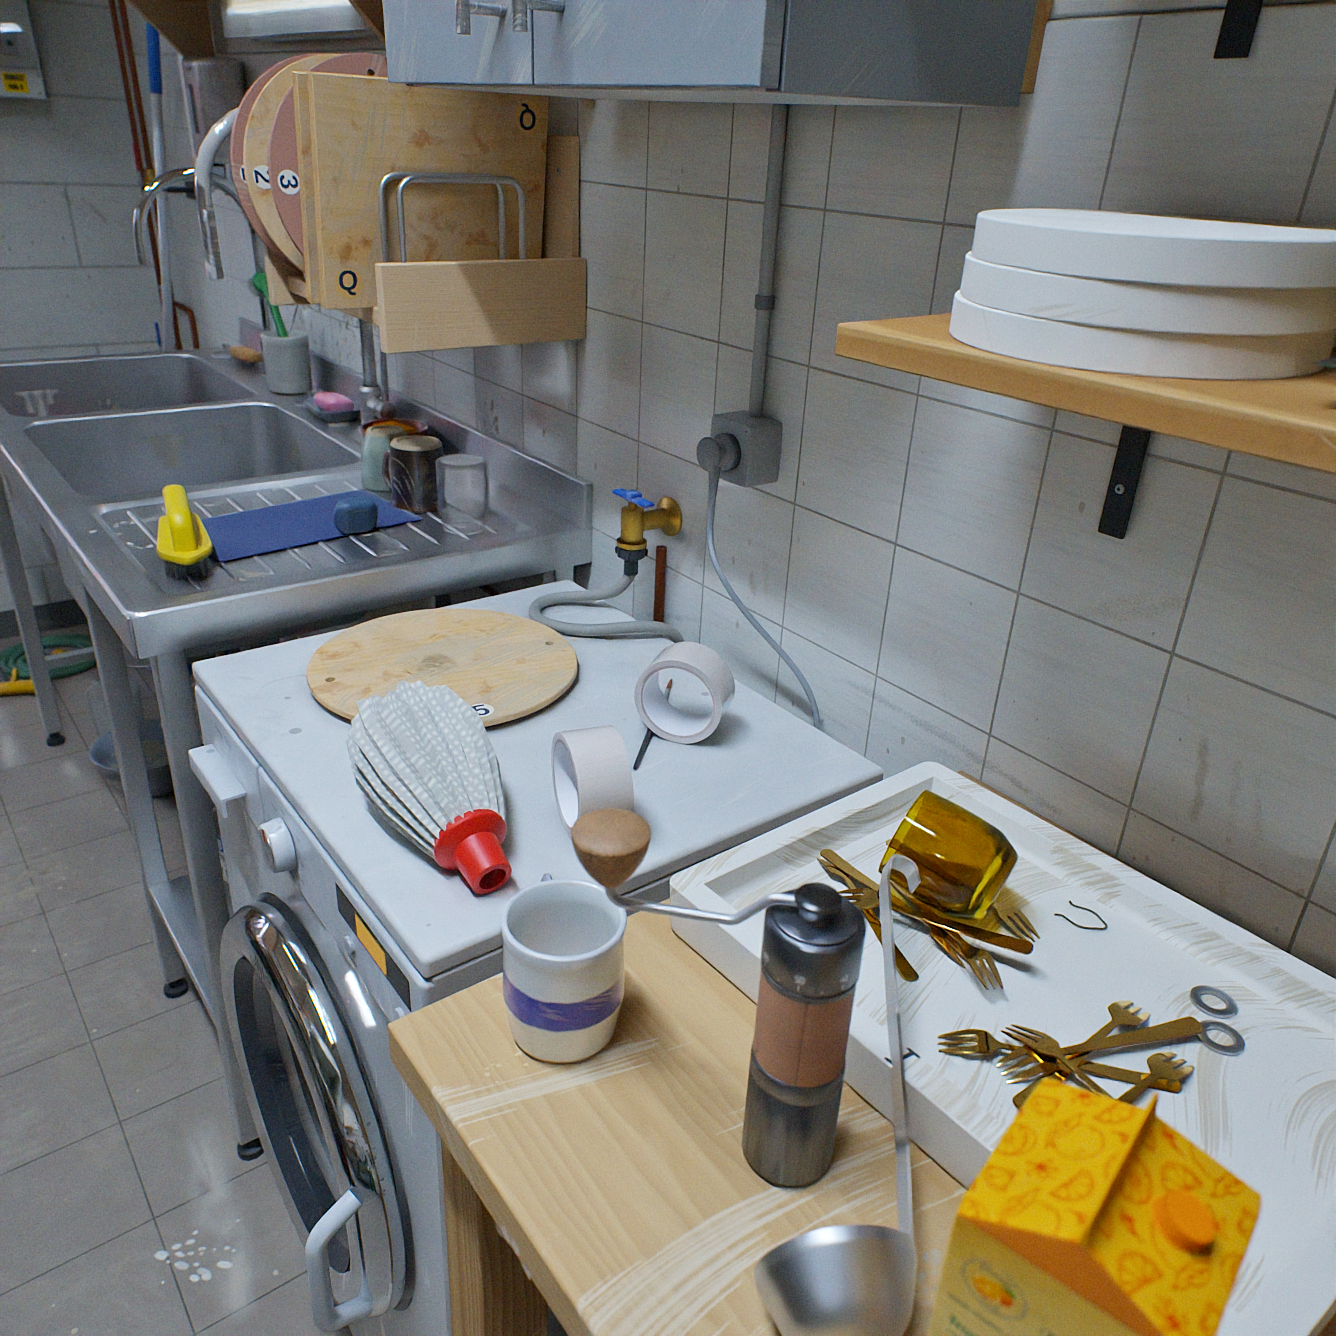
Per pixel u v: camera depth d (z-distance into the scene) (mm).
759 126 1123
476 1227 803
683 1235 627
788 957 584
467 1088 714
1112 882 875
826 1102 630
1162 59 795
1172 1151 437
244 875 1290
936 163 964
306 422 2021
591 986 704
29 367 2345
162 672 1284
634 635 1358
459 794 900
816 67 738
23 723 2759
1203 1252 408
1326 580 787
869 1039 703
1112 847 983
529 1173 659
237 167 1478
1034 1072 706
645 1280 603
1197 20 771
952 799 986
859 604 1167
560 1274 604
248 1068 1332
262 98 1430
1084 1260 394
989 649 1041
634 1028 767
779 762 1098
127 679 1673
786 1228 634
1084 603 947
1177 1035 741
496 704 1149
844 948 580
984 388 682
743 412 1229
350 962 981
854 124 1026
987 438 987
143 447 2046
